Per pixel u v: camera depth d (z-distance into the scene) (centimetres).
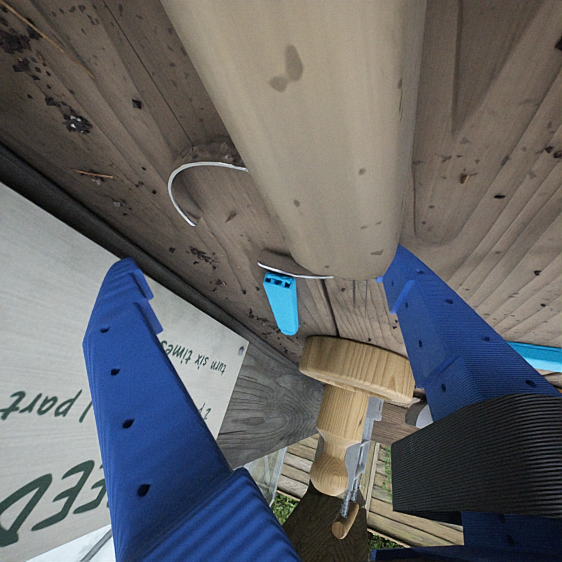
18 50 6.2
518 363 5.5
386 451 280.5
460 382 5.5
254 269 14.6
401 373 22.0
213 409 24.6
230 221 10.7
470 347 5.7
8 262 9.6
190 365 20.4
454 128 5.2
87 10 5.1
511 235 7.2
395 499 6.1
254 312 23.8
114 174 10.0
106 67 6.1
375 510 265.2
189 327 19.5
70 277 11.6
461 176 6.0
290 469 291.7
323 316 19.0
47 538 12.7
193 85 5.9
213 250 13.8
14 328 10.1
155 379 5.0
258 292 18.2
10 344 10.1
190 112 6.6
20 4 5.4
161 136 7.6
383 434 79.4
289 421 57.4
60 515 13.0
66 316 11.7
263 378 38.8
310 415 79.5
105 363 5.2
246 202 9.3
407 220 7.8
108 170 9.9
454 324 6.1
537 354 13.0
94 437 14.0
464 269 9.2
